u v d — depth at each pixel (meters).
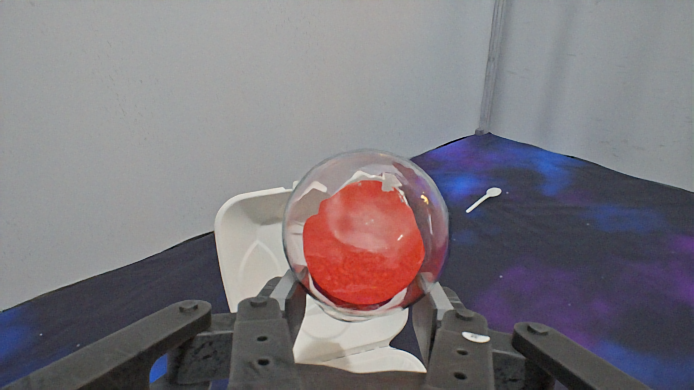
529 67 0.918
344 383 0.074
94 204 0.586
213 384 0.442
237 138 0.680
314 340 0.412
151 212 0.643
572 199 0.742
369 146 0.879
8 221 0.536
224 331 0.100
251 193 0.340
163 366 0.468
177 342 0.090
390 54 0.800
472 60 0.955
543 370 0.094
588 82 0.824
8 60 0.468
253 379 0.064
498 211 0.722
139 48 0.543
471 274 0.575
